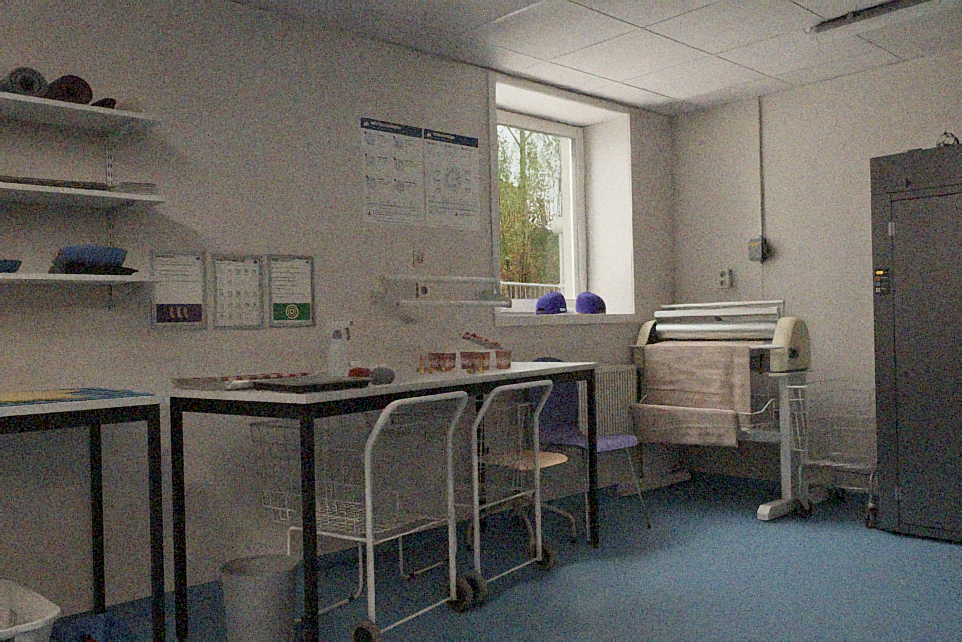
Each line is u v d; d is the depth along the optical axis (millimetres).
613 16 3634
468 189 4218
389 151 3881
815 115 4738
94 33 2992
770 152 4945
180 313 3189
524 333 4483
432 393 2866
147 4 3124
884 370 3923
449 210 4128
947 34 3977
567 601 3099
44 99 2619
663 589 3210
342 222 3701
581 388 4643
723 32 3872
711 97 5002
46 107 2661
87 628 2933
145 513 3087
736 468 5151
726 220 5170
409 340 3947
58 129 2905
